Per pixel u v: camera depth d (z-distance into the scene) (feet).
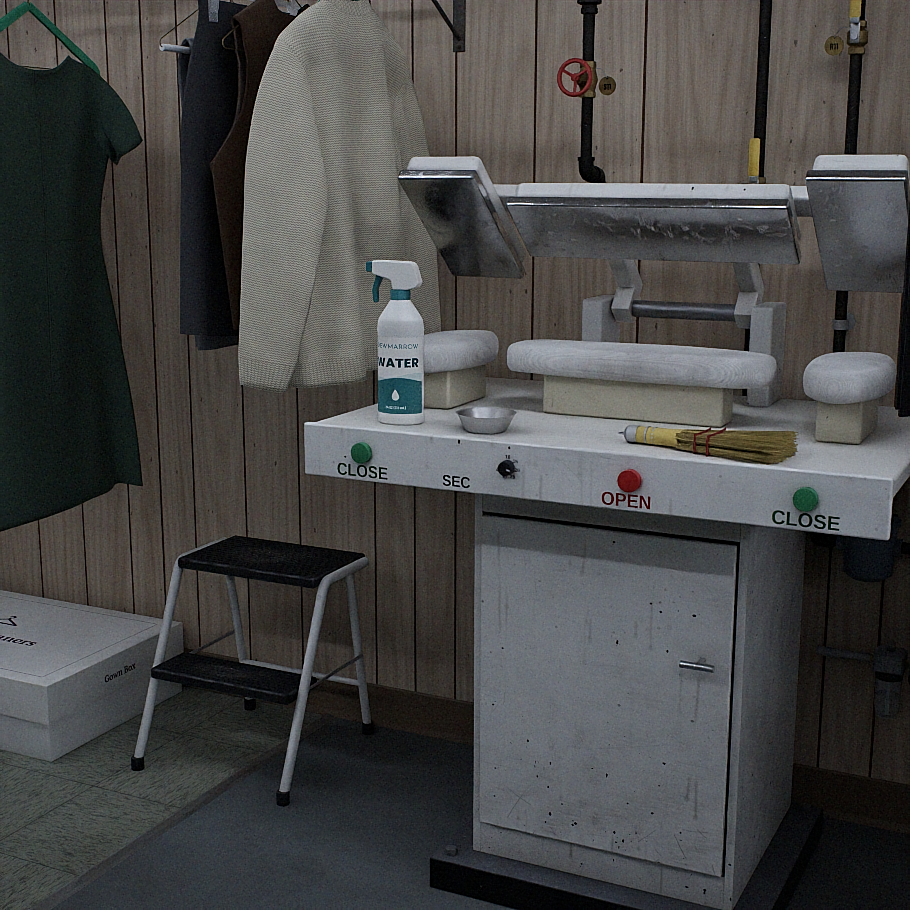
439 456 7.112
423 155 9.125
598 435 7.162
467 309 9.519
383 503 10.121
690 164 8.634
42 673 9.937
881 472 6.285
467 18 9.121
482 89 9.167
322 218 7.795
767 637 7.653
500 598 7.710
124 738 10.247
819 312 8.446
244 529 10.740
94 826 8.869
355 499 10.224
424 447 7.142
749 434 6.670
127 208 10.671
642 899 7.609
